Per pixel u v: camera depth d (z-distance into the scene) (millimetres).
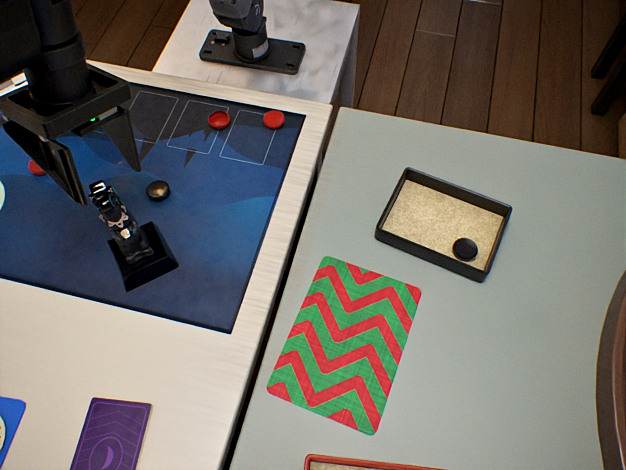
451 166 754
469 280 668
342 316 643
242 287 664
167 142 777
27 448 576
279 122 781
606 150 1683
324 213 718
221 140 778
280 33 1005
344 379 607
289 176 748
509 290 661
